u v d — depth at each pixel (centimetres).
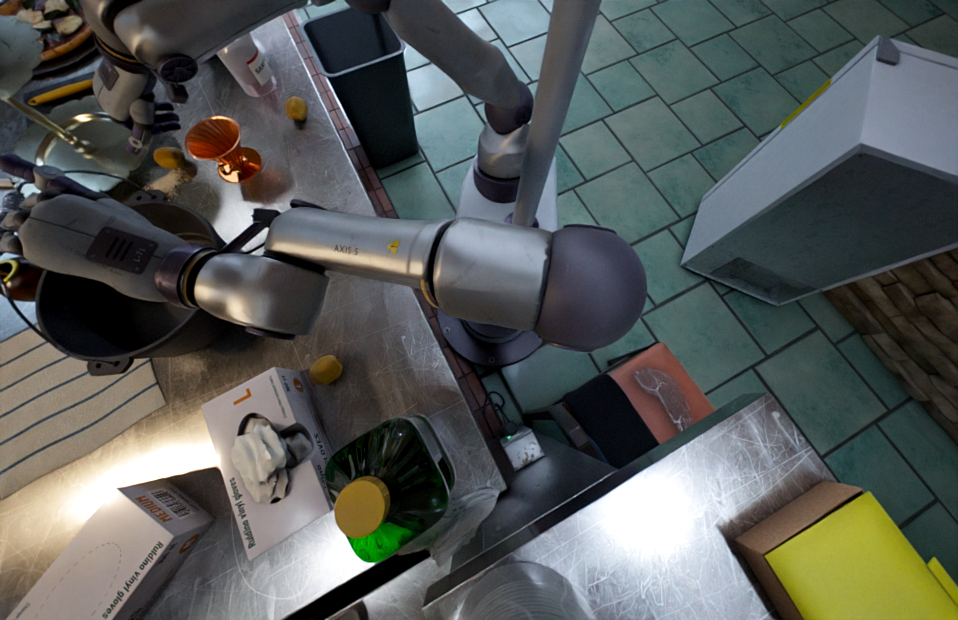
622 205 182.1
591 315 22.1
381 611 53.4
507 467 77.3
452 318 157.4
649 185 186.2
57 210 29.1
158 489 55.8
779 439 40.6
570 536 37.4
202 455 60.3
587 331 22.7
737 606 35.5
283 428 53.9
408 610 53.5
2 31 60.1
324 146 81.6
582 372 154.5
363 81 138.7
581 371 154.7
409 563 57.4
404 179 186.9
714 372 154.8
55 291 59.3
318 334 67.2
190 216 64.6
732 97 206.3
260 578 54.7
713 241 145.9
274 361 65.5
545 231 24.9
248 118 84.2
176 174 78.9
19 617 46.2
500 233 24.0
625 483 39.1
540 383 152.9
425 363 65.5
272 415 54.5
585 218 179.6
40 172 30.9
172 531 50.0
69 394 63.4
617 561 36.7
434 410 62.8
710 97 206.2
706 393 152.2
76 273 29.9
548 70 43.9
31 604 46.7
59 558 48.4
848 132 95.7
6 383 64.0
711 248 148.6
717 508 38.3
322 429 61.4
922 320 135.4
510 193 86.0
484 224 24.6
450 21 55.2
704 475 39.4
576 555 36.9
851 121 96.5
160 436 61.3
